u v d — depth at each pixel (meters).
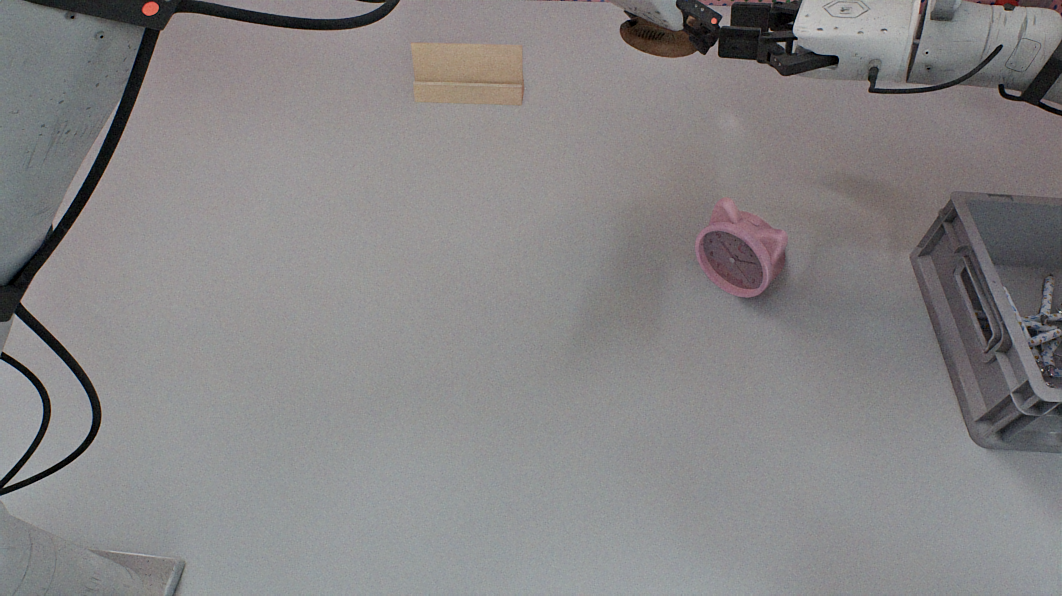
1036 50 0.501
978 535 0.632
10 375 0.774
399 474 0.688
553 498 0.668
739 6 0.634
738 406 0.730
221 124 1.078
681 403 0.734
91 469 0.696
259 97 1.124
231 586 0.619
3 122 0.192
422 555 0.635
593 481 0.679
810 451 0.694
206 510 0.666
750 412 0.725
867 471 0.678
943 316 0.777
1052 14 0.501
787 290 0.832
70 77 0.197
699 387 0.746
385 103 1.103
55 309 0.838
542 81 1.133
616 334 0.795
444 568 0.627
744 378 0.752
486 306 0.826
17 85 0.185
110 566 0.563
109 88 0.219
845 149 1.004
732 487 0.671
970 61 0.526
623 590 0.611
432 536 0.646
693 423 0.718
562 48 1.199
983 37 0.515
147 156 1.031
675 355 0.774
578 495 0.670
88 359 0.787
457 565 0.628
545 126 1.054
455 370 0.768
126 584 0.572
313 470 0.692
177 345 0.798
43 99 0.196
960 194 0.769
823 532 0.640
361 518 0.659
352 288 0.849
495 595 0.610
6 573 0.434
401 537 0.646
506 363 0.772
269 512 0.664
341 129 1.061
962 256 0.748
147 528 0.655
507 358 0.777
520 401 0.740
